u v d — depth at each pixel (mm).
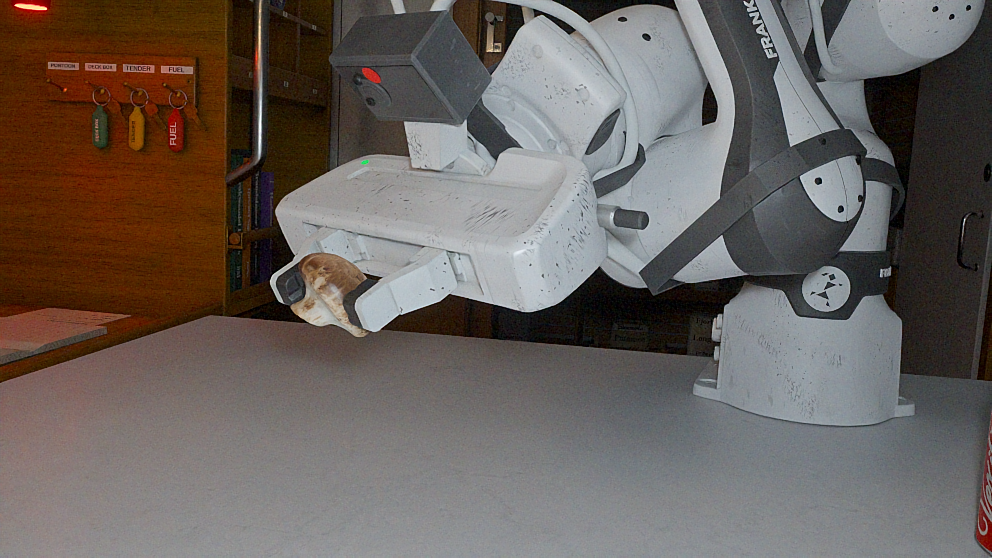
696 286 4358
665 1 4748
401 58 400
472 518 483
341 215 459
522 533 466
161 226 1367
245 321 1014
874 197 695
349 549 437
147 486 505
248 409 667
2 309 1368
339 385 750
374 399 712
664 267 517
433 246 409
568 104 442
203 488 507
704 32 483
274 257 1671
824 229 469
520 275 378
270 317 1848
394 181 486
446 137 445
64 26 1351
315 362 830
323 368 808
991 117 1769
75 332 1166
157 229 1369
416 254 411
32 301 1418
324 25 1754
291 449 581
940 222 2015
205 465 544
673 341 4979
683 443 636
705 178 489
